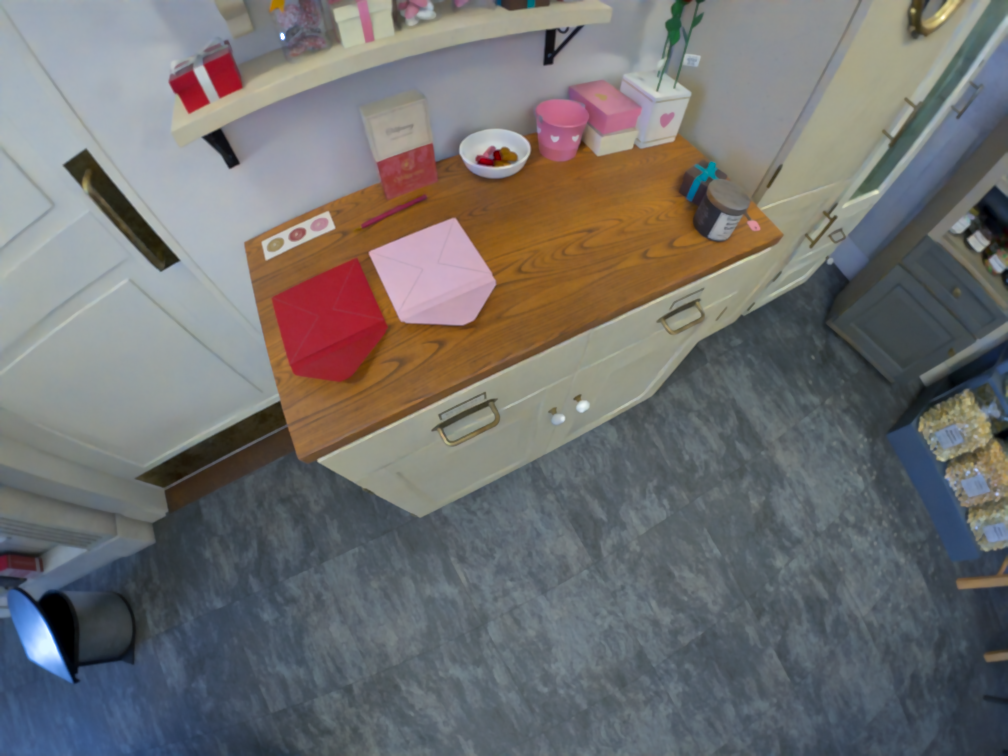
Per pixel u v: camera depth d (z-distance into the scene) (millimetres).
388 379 541
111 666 1049
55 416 751
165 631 1133
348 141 605
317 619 1195
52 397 706
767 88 556
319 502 1346
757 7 471
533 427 962
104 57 289
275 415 1331
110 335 705
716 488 1374
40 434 751
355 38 392
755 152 656
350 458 579
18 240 425
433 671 1147
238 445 1359
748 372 1551
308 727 1051
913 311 1206
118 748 916
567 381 769
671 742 1045
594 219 655
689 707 1089
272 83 372
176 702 1033
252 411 1243
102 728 938
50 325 585
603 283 604
